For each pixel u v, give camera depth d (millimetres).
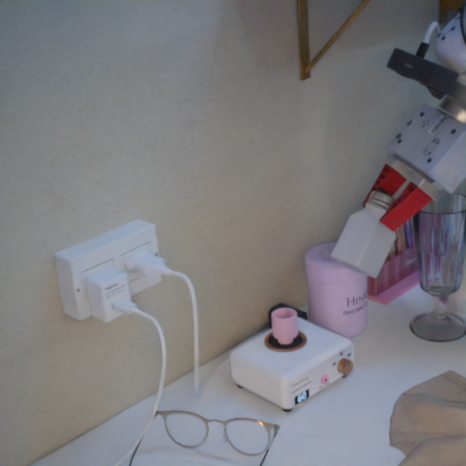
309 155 1198
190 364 1124
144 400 1070
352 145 1263
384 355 1125
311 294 1167
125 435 1007
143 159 989
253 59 1078
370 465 928
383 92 1287
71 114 906
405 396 1035
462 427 955
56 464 966
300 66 1140
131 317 1032
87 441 1002
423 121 1091
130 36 937
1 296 896
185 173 1041
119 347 1029
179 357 1106
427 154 1040
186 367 1120
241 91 1076
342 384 1072
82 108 914
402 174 1107
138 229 972
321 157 1218
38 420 967
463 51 1011
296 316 1053
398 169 1103
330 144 1226
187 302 1094
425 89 1365
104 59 919
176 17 976
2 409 929
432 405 979
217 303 1134
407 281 1295
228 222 1113
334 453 951
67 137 909
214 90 1043
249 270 1164
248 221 1140
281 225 1190
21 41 845
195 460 957
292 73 1135
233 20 1039
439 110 1075
